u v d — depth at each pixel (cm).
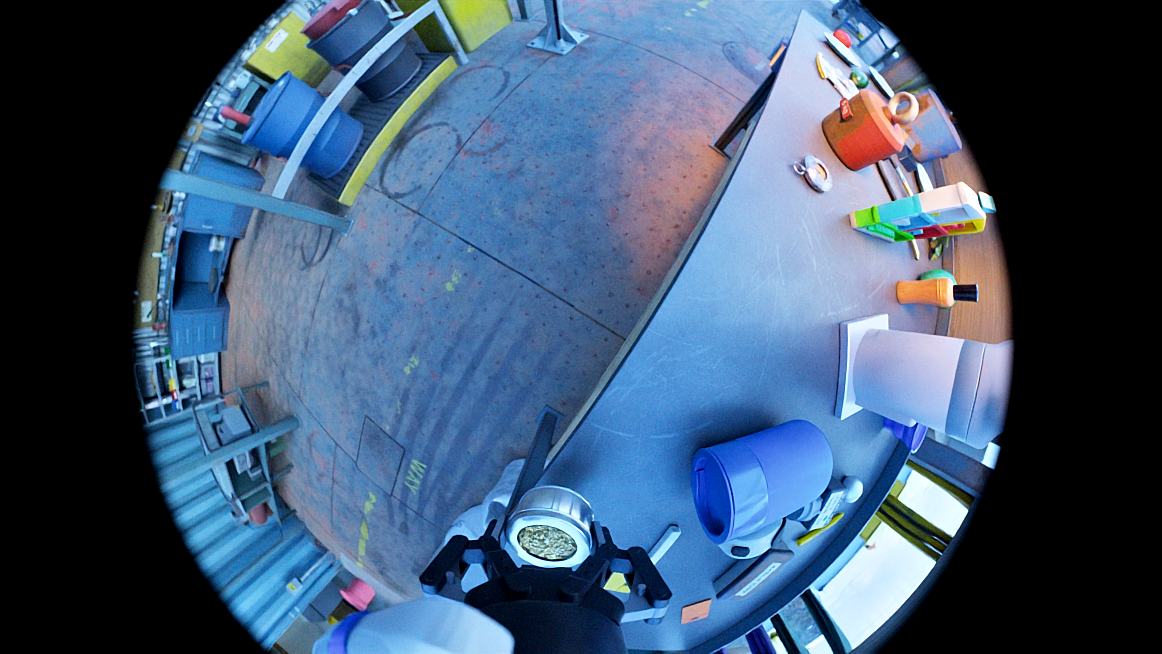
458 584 9.7
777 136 18.7
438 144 98.6
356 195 101.2
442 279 104.7
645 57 88.2
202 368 93.1
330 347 111.4
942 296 9.9
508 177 99.3
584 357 105.1
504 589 9.6
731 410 21.9
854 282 19.8
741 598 21.0
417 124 97.5
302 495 130.4
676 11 79.1
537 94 94.1
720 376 21.7
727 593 20.8
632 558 13.1
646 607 8.9
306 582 84.3
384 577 133.6
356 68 45.4
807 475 13.7
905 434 15.4
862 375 17.7
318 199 103.6
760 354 21.3
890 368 13.6
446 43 81.5
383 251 104.8
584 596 9.6
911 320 19.1
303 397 116.9
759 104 54.9
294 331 112.6
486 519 80.4
